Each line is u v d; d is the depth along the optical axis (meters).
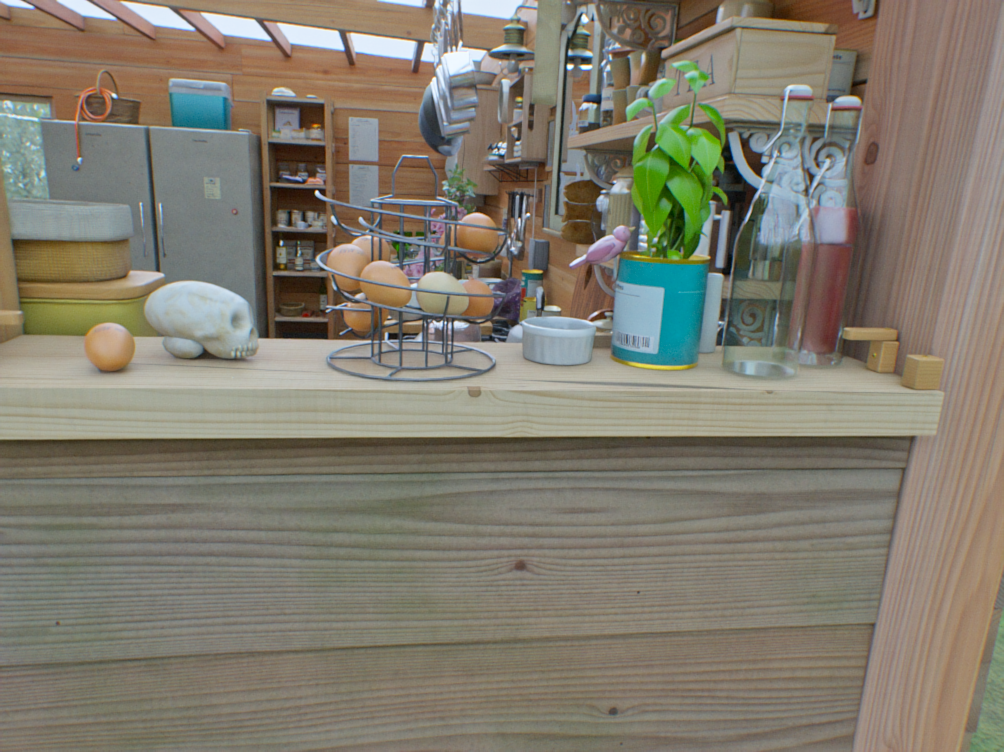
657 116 1.146
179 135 4.632
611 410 0.723
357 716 0.813
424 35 3.370
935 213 0.788
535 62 0.745
